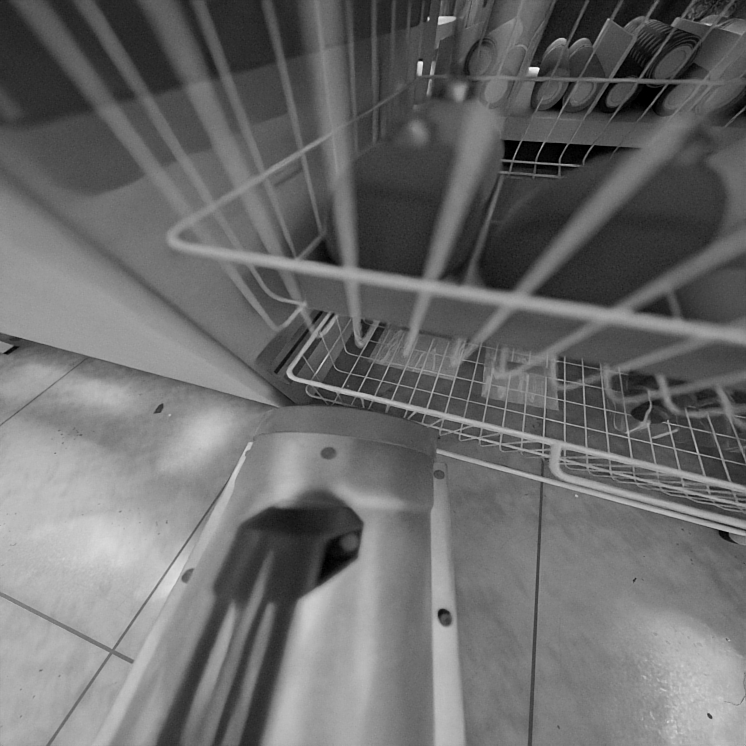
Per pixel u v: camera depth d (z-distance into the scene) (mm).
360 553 171
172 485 486
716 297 109
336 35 155
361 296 146
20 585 406
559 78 273
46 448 531
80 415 572
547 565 407
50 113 70
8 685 347
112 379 625
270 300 295
